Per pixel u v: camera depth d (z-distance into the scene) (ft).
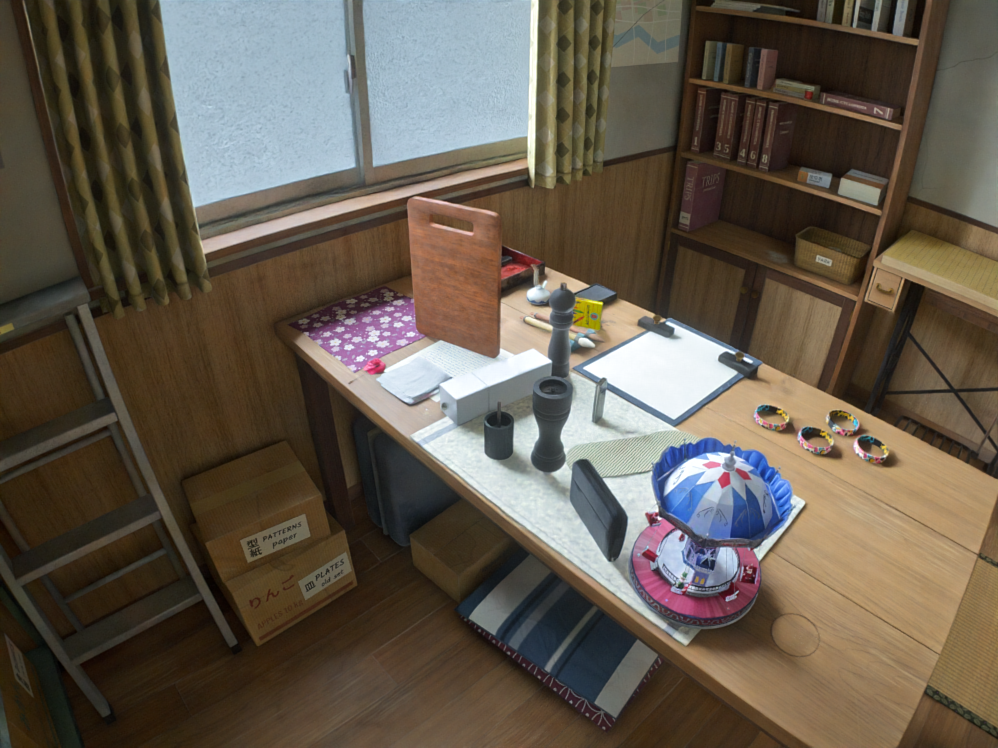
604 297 5.113
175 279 3.945
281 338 4.810
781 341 7.649
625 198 7.545
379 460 5.209
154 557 4.730
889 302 5.982
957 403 6.866
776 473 2.531
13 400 3.611
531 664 4.672
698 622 2.489
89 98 3.064
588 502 2.890
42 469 3.935
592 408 3.894
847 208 7.151
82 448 4.121
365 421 5.317
